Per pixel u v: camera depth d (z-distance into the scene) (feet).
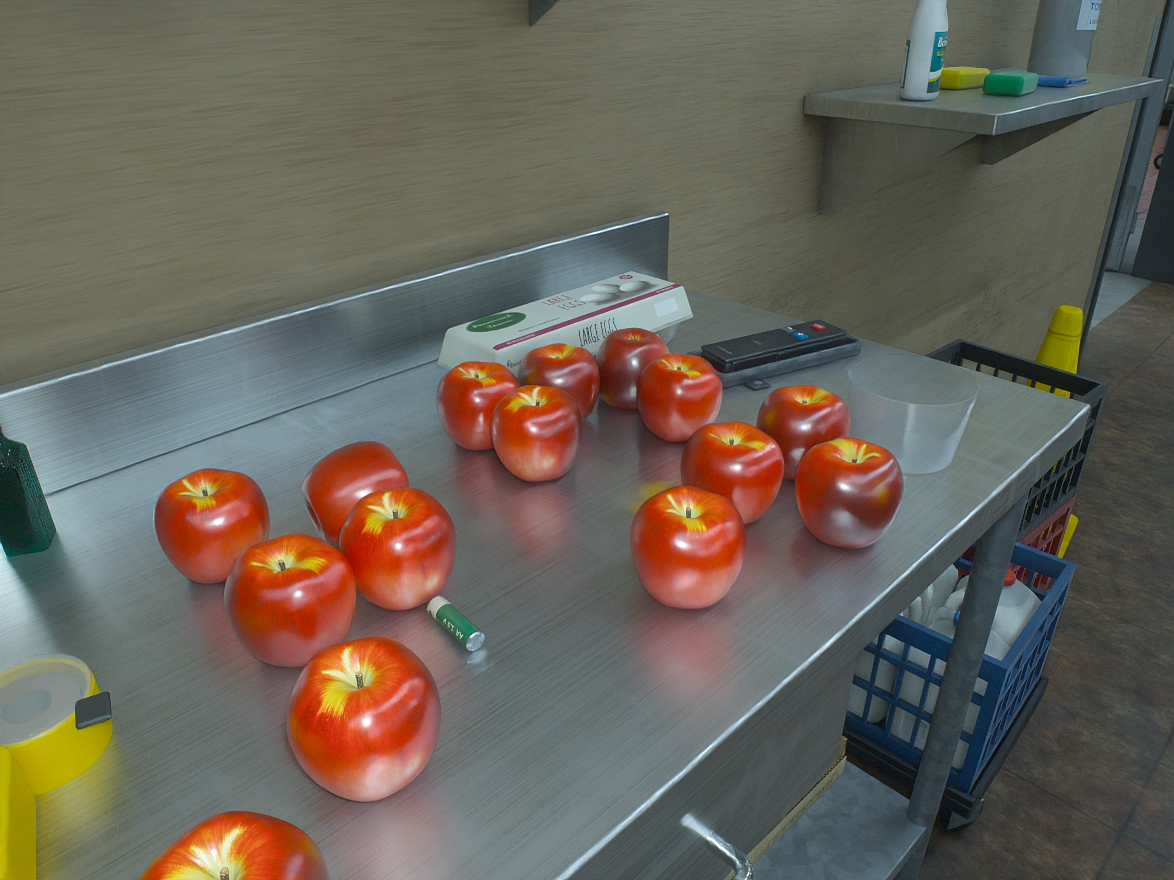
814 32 4.385
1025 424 2.674
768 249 4.753
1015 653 4.074
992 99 4.356
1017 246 7.536
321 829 1.408
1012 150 6.174
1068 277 8.947
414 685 1.404
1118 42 7.721
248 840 1.125
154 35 2.293
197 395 2.579
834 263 5.323
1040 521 5.758
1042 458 2.550
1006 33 5.981
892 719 4.591
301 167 2.722
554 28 3.230
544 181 3.455
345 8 2.642
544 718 1.625
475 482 2.403
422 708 1.400
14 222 2.210
